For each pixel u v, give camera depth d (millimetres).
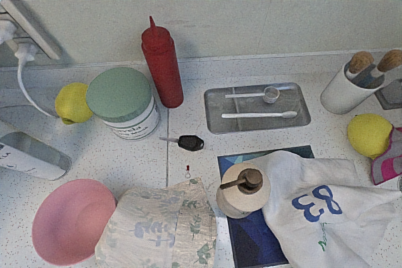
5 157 294
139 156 431
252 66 485
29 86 497
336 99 435
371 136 381
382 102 475
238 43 441
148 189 390
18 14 332
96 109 350
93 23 379
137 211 314
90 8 354
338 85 415
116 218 291
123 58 458
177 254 286
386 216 334
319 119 466
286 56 465
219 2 359
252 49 458
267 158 380
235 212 334
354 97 407
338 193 344
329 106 461
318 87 503
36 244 306
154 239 286
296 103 482
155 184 407
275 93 480
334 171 406
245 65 480
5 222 378
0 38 327
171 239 287
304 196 346
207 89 501
